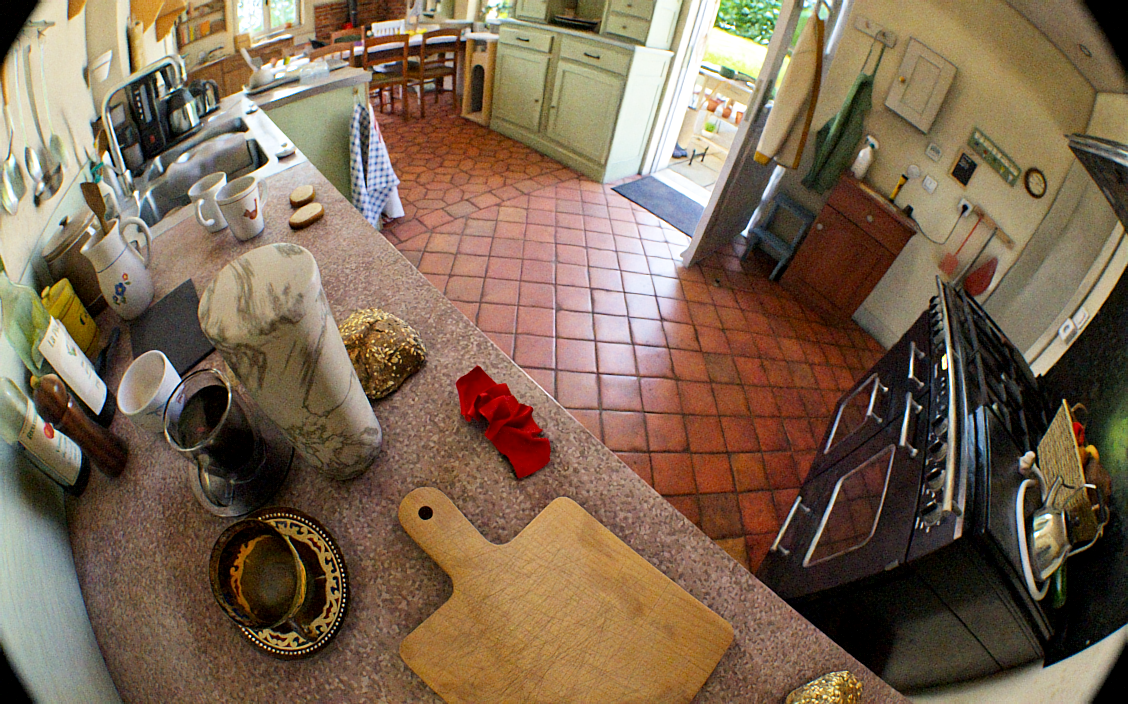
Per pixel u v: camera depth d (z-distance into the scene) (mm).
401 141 2698
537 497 345
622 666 242
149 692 110
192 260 457
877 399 1054
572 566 292
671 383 1577
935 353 791
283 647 202
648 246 2175
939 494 461
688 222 2439
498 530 320
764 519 1247
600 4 2100
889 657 521
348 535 289
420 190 2226
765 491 1323
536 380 1485
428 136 2806
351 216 567
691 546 333
